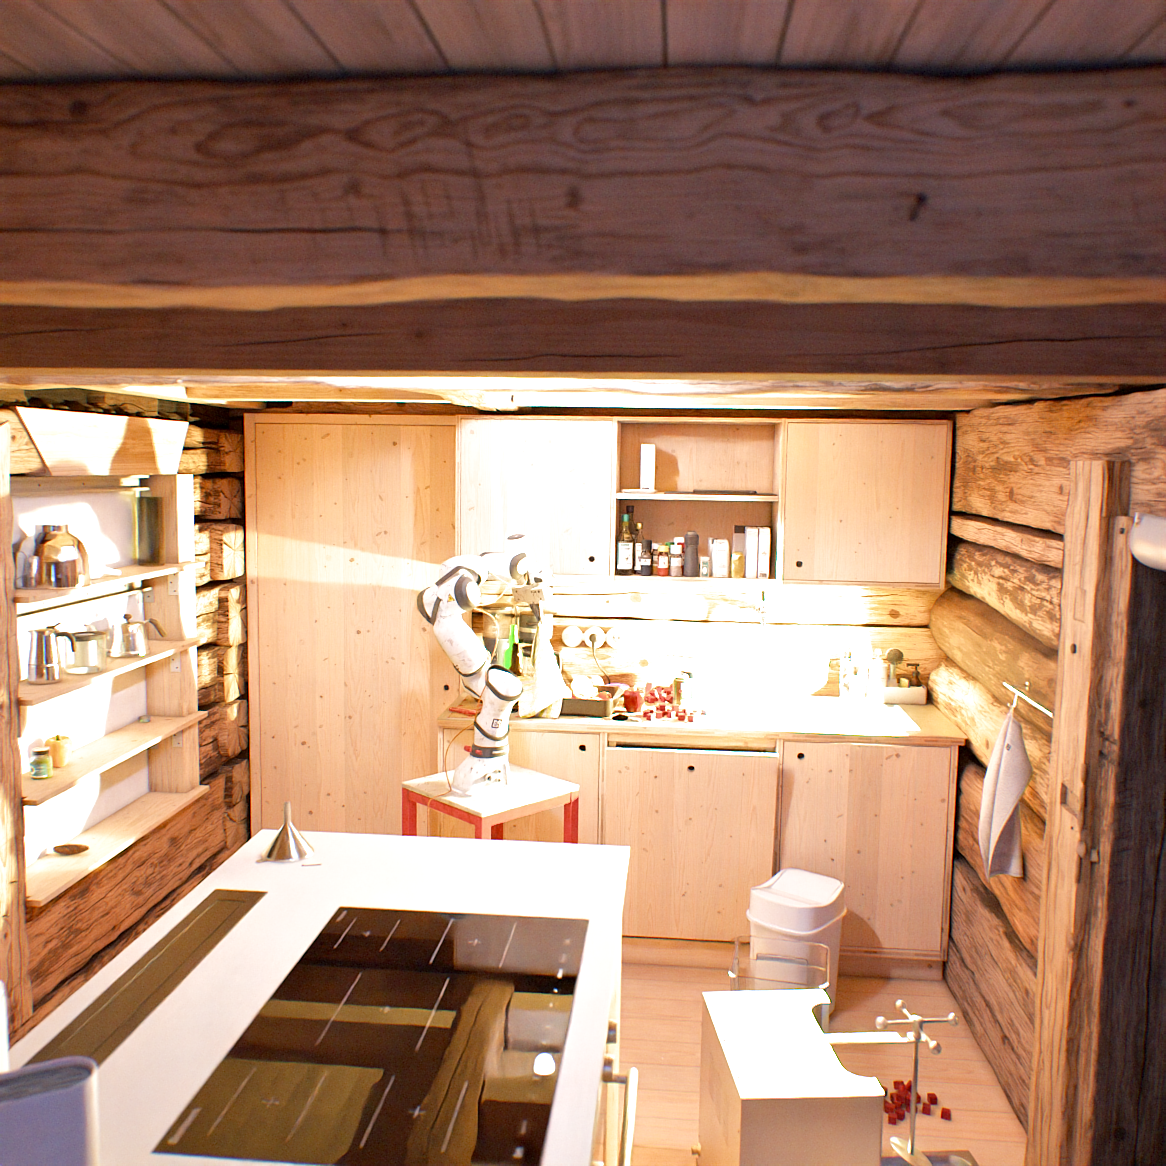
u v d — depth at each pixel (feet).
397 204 3.183
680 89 3.088
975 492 11.869
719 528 14.074
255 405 14.276
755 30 2.832
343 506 14.466
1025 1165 9.147
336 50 3.014
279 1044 5.532
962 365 5.626
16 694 9.707
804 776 12.351
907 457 12.838
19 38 2.962
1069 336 5.562
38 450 9.938
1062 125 3.017
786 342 5.700
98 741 11.845
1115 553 7.853
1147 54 2.956
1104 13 2.692
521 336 5.821
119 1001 5.946
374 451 14.351
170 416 12.763
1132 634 7.648
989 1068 10.779
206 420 13.934
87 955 11.024
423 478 14.328
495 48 2.984
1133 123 2.994
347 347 5.915
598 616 14.384
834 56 3.000
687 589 14.251
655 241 3.133
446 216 3.182
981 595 12.002
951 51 2.950
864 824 12.345
